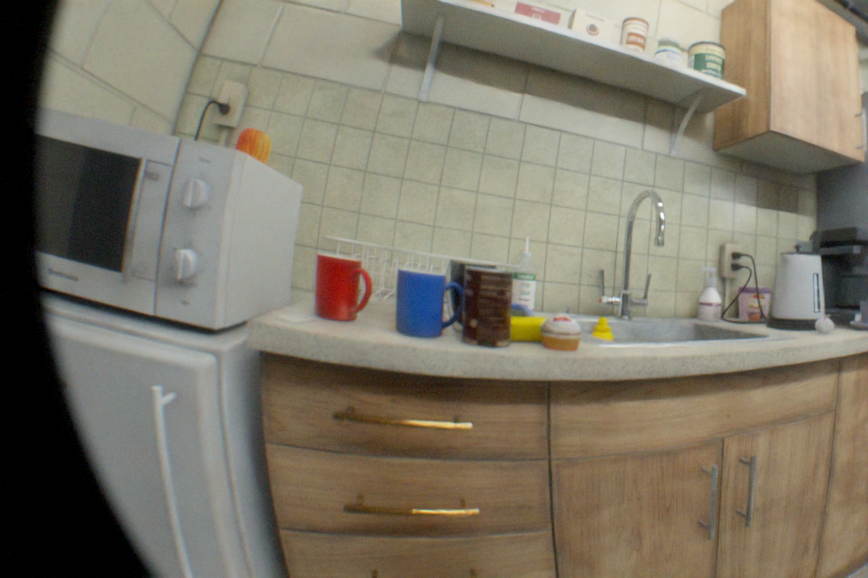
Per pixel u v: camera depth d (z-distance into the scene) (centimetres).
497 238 106.5
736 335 109.7
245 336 35.1
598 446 60.8
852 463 96.4
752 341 89.0
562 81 123.9
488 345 52.9
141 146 23.6
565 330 61.0
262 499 29.4
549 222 116.4
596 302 121.1
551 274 114.3
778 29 139.9
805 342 90.0
